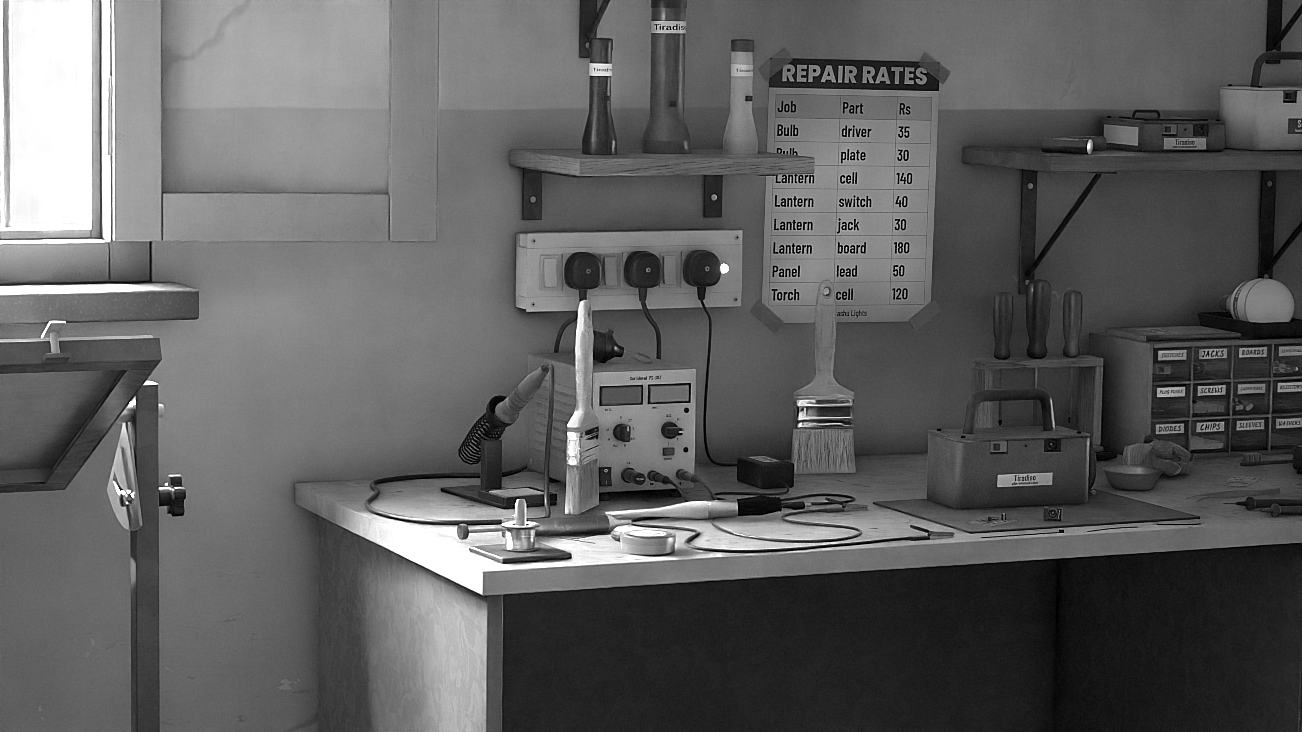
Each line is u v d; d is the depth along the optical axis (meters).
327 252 3.774
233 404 3.749
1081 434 3.677
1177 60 4.218
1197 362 4.125
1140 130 4.039
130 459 3.301
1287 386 4.143
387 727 3.561
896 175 4.067
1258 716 3.763
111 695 3.728
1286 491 3.831
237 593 3.776
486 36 3.825
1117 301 4.221
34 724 3.695
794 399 3.904
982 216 4.125
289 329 3.766
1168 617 3.933
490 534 3.437
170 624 3.747
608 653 3.922
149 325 3.697
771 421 4.035
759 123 3.982
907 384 4.108
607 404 3.659
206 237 3.640
